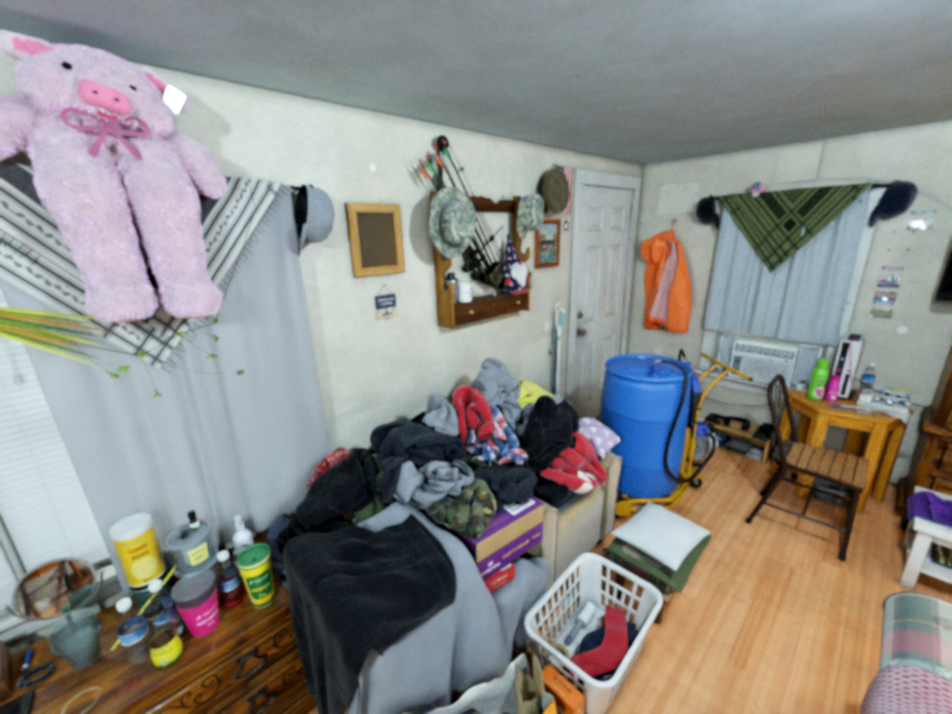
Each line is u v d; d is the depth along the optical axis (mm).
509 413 2057
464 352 2454
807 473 2224
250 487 1605
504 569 1520
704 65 1380
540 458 1840
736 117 2064
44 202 997
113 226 1061
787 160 2833
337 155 1703
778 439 2250
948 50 1340
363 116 1747
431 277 2169
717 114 1996
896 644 1104
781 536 2351
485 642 1329
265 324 1527
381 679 1110
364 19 1018
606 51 1244
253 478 1603
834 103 1881
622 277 3667
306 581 1184
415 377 2228
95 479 1272
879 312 2682
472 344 2489
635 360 2612
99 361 1251
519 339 2802
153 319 1269
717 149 2924
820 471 2185
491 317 2372
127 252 1099
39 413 1266
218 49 1160
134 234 1124
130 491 1376
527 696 1253
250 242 1439
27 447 1260
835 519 2474
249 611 1373
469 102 1687
